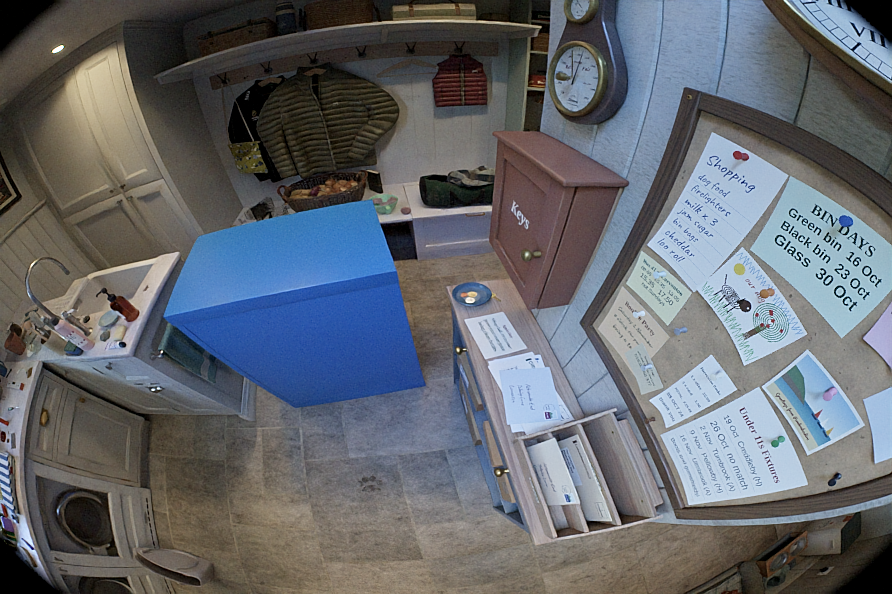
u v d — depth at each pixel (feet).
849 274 0.392
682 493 0.983
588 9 0.707
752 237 0.695
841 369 0.414
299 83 4.615
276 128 5.296
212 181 5.677
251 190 6.941
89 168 3.219
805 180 0.450
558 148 1.534
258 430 4.549
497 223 2.304
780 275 0.622
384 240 3.086
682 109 0.721
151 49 2.212
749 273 0.732
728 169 0.691
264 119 5.068
